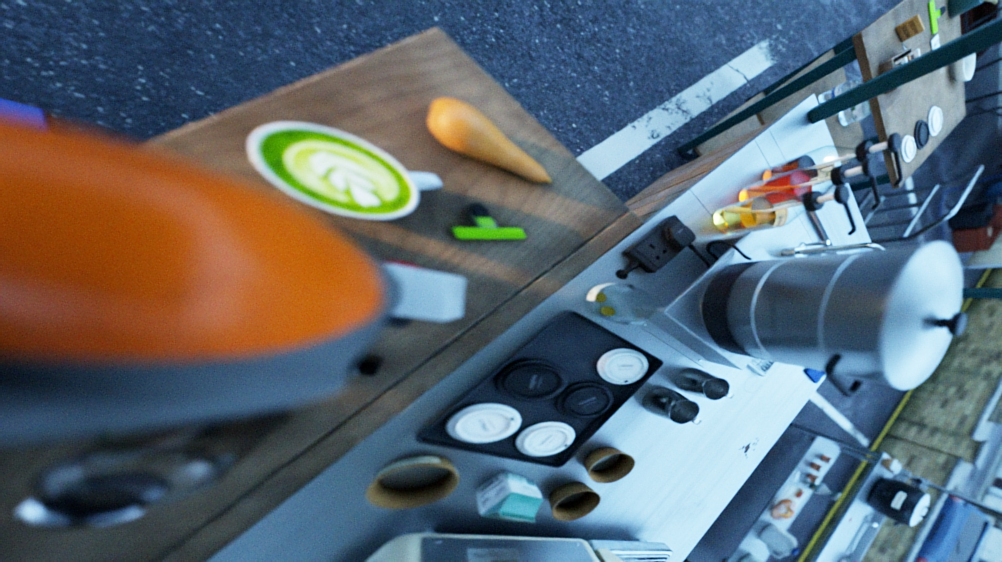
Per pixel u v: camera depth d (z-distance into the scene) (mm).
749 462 1033
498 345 497
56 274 104
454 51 384
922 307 375
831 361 401
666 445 781
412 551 419
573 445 621
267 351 151
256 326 142
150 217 111
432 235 416
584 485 641
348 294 168
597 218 536
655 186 1064
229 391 153
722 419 887
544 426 566
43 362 119
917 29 840
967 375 4334
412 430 459
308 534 421
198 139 299
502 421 519
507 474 546
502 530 583
